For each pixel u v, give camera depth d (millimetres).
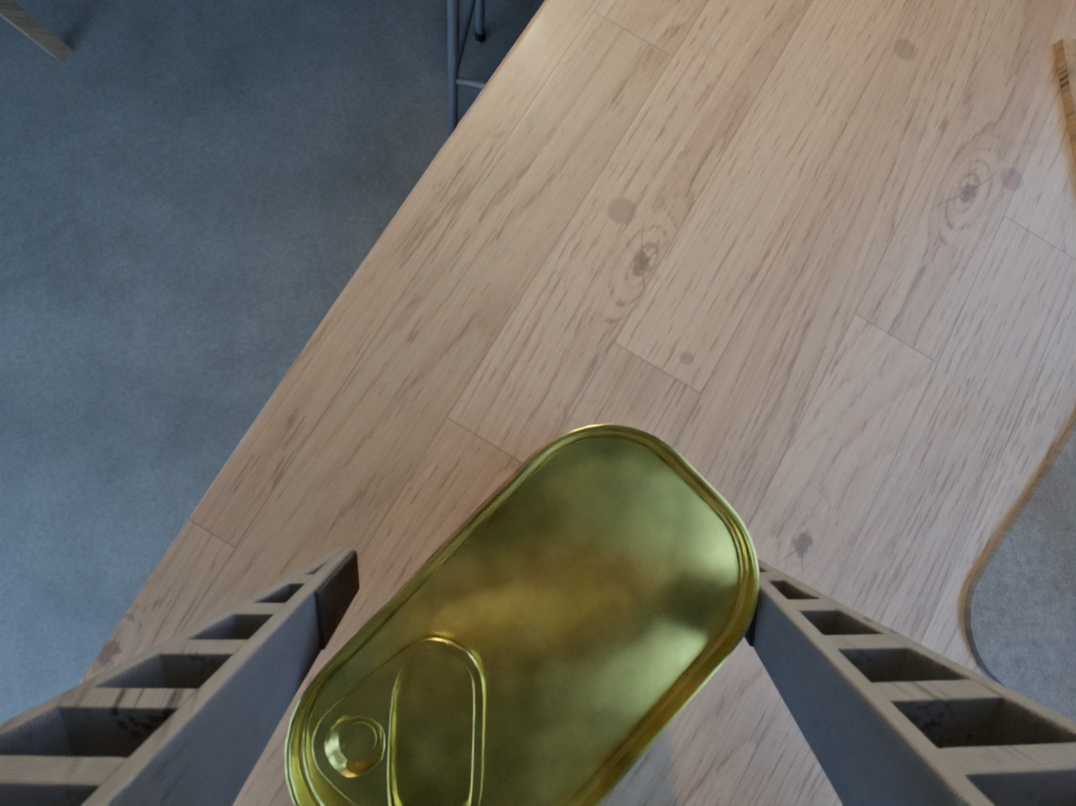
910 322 190
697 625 93
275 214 1100
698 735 166
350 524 168
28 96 1101
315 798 85
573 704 90
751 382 183
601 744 89
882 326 189
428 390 176
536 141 190
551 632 91
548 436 176
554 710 90
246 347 1058
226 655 72
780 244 191
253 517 167
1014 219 199
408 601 91
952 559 179
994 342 191
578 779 88
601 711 90
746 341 185
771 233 191
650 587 94
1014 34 211
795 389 184
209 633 79
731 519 95
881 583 177
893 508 180
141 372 1038
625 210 189
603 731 90
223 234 1087
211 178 1101
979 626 174
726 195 192
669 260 187
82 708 61
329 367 175
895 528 179
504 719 89
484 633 91
